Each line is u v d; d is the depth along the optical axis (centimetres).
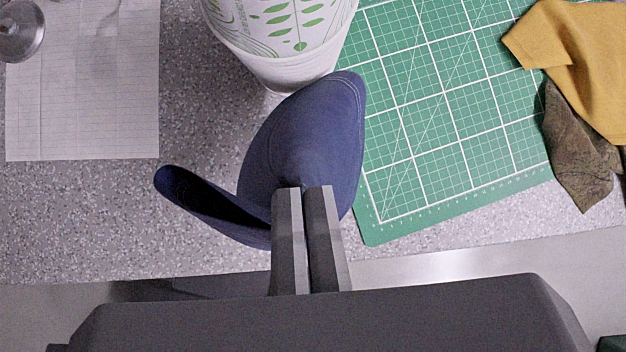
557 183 48.4
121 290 136.3
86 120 44.8
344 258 12.1
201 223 46.4
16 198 45.0
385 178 46.8
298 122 25.8
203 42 45.0
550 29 45.6
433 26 45.9
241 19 17.9
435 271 141.7
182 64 45.1
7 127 44.3
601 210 49.0
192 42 44.9
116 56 44.5
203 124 45.7
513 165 47.6
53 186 45.2
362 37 45.6
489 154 47.3
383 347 8.4
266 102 45.9
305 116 26.5
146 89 45.0
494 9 46.2
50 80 44.2
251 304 9.3
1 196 44.8
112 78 44.7
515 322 8.6
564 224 48.8
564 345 8.0
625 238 145.5
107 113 44.9
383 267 140.5
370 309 9.1
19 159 44.7
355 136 31.3
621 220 49.3
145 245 46.2
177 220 46.2
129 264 46.3
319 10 18.2
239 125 45.9
